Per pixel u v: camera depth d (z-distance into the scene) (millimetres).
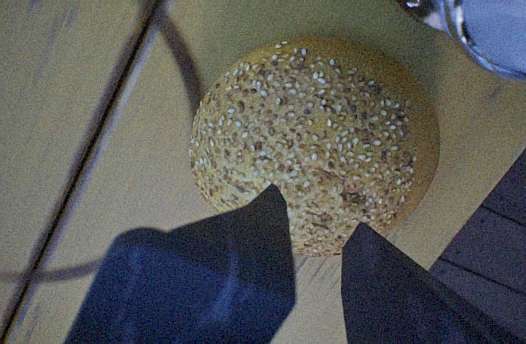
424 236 263
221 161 210
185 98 232
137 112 234
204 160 214
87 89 229
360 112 202
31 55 223
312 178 206
